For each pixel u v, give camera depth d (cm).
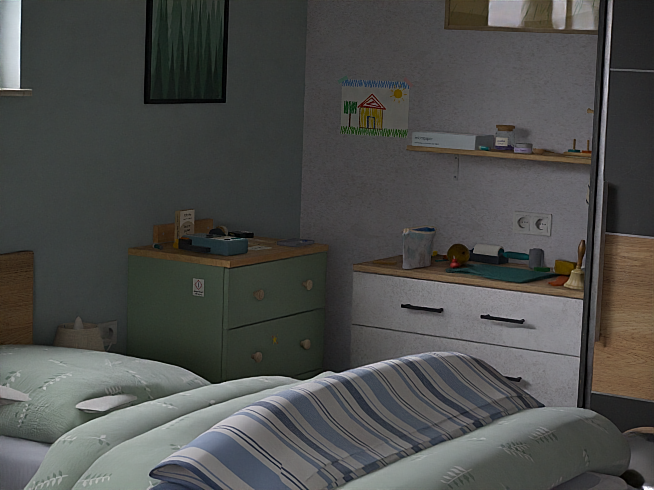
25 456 374.8
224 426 330.5
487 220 576.9
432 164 587.0
